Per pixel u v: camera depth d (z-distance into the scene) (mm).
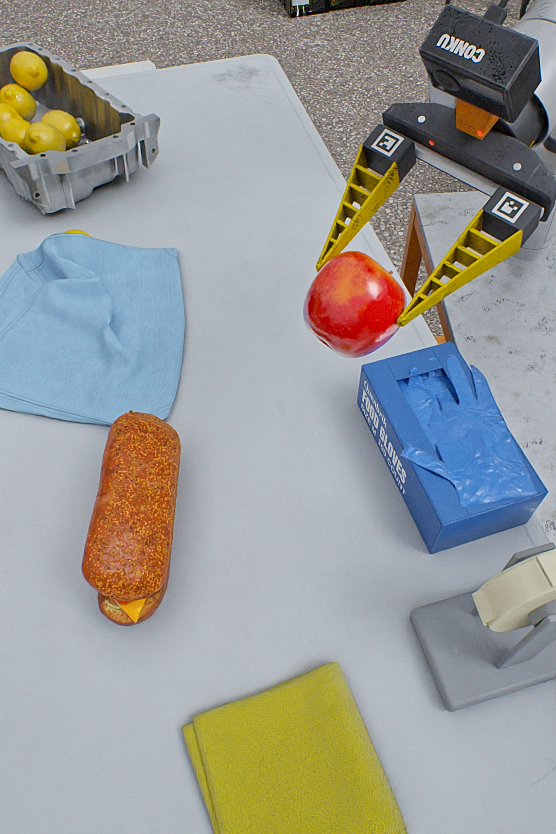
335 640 627
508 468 652
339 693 578
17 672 615
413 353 746
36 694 603
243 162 1109
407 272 1349
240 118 1193
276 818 531
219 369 834
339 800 535
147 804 549
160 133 1168
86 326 865
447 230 1158
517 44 365
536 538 686
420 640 614
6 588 665
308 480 734
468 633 607
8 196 1064
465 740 573
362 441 764
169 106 1223
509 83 367
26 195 953
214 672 611
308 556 679
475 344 995
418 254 1309
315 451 757
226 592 658
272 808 535
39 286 912
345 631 632
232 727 571
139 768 565
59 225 1016
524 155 439
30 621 644
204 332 873
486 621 483
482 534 677
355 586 659
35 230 1010
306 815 532
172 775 561
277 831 525
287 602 650
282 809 535
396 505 713
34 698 601
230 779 547
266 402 801
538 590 452
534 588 454
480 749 569
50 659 622
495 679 582
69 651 626
